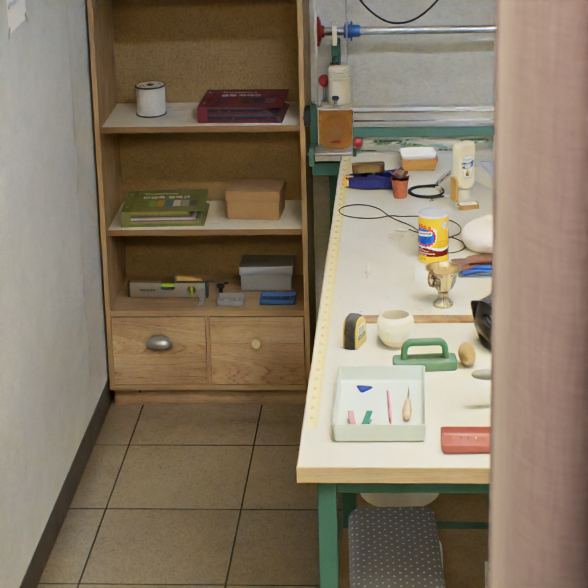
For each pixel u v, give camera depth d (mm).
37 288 4712
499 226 684
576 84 618
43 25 4800
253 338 5689
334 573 3375
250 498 5139
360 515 4231
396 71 5766
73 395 5206
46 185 4833
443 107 5395
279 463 5359
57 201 4981
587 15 610
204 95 5684
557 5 616
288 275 5815
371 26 5727
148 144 5883
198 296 5792
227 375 5735
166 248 5989
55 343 4947
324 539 3354
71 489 5152
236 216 5708
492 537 730
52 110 4916
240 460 5388
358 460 3289
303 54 5397
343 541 4421
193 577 4702
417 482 3261
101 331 5676
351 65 5771
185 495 5170
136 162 5905
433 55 5742
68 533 4965
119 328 5712
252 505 5096
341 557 4342
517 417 680
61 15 5047
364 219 4716
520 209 657
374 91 5792
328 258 4415
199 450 5466
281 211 5736
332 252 4457
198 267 6002
